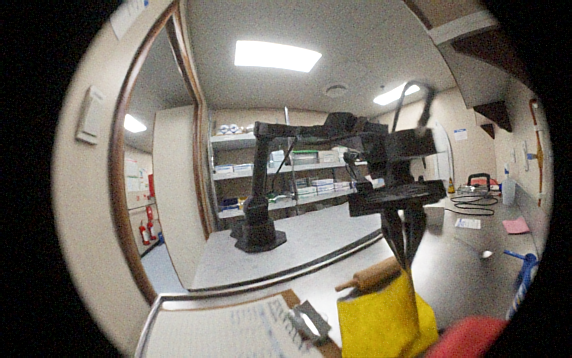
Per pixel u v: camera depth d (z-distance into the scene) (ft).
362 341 0.373
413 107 6.227
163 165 3.500
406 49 2.626
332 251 1.361
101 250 0.271
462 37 0.321
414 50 2.558
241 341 0.440
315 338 0.460
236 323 0.571
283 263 1.238
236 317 0.622
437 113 5.045
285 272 1.136
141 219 6.049
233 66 3.252
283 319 0.634
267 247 1.541
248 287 0.918
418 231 0.470
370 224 1.877
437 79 3.651
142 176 6.819
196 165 3.816
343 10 1.741
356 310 0.607
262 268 1.165
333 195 6.074
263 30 2.226
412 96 5.575
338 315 0.592
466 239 0.835
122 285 0.344
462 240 0.852
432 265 0.783
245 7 1.466
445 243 0.966
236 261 1.285
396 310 0.438
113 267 0.334
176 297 0.655
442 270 0.673
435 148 0.324
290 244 1.640
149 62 1.637
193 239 3.847
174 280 4.034
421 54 2.622
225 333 0.475
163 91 3.007
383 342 0.328
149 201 7.504
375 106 7.163
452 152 4.732
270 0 1.423
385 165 0.666
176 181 3.704
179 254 3.567
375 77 4.417
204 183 4.277
